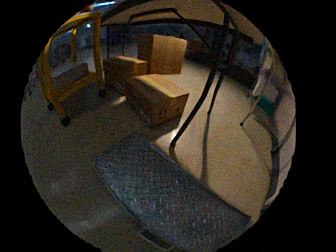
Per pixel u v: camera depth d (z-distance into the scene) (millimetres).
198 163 478
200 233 225
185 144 554
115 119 621
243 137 651
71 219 177
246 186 376
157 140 551
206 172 445
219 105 932
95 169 388
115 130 561
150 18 645
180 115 726
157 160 455
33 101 655
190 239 208
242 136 657
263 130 773
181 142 561
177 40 1009
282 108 603
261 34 109
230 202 326
